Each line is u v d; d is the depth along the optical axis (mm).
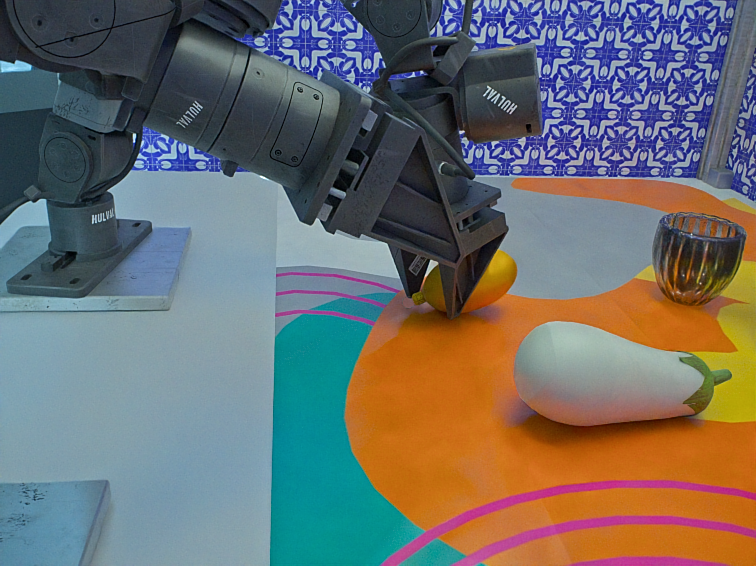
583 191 1115
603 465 511
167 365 606
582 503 474
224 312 697
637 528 456
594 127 1161
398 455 511
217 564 415
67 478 475
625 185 1156
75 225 714
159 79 359
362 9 571
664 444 537
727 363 651
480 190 645
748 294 791
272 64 385
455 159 575
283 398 568
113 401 555
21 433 515
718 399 596
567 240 917
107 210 729
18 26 289
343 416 550
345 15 1048
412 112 577
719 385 616
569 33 1095
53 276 693
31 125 1841
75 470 482
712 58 1136
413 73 1094
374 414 554
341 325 683
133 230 811
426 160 404
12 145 1825
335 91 403
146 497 462
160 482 475
